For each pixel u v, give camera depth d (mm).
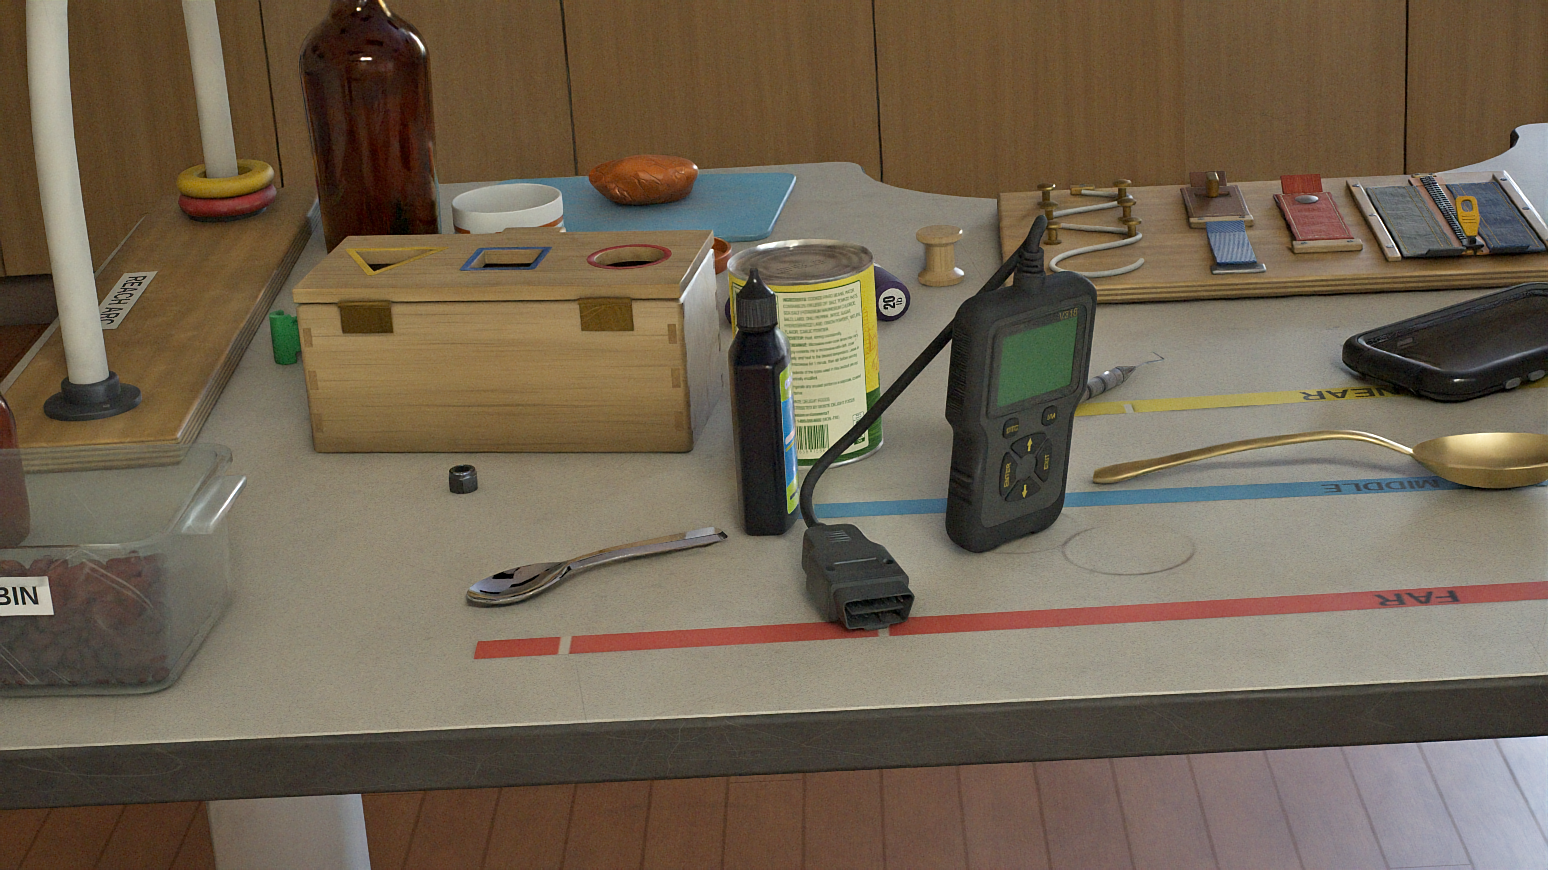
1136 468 1354
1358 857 2485
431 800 2704
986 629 1208
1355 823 2545
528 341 1431
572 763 1151
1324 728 1140
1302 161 4234
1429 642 1167
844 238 1802
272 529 1374
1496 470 1300
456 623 1250
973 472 1258
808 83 4081
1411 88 4191
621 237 1496
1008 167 4121
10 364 4121
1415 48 4169
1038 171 4123
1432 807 2564
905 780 2682
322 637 1244
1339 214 1717
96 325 1499
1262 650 1170
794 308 1376
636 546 1299
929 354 1278
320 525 1375
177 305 1690
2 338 4249
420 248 1499
